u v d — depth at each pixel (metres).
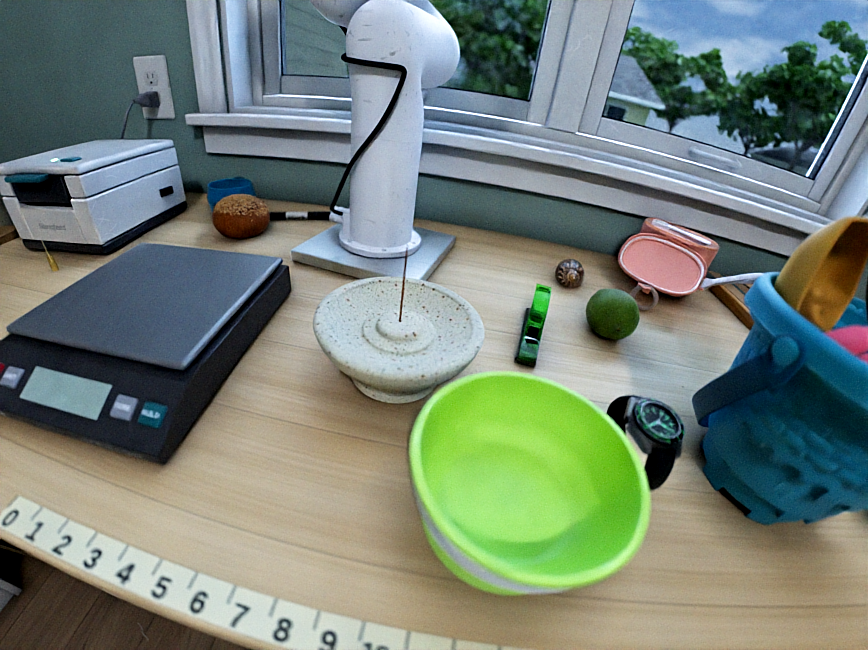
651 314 0.485
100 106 0.630
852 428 0.149
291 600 0.173
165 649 0.686
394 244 0.495
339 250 0.494
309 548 0.198
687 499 0.244
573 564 0.178
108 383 0.234
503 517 0.208
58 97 0.624
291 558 0.192
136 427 0.222
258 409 0.278
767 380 0.179
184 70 0.574
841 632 0.159
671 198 0.571
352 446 0.262
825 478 0.168
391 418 0.288
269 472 0.235
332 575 0.187
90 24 0.530
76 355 0.244
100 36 0.543
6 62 0.581
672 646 0.163
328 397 0.298
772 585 0.189
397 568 0.195
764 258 0.605
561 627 0.173
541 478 0.233
